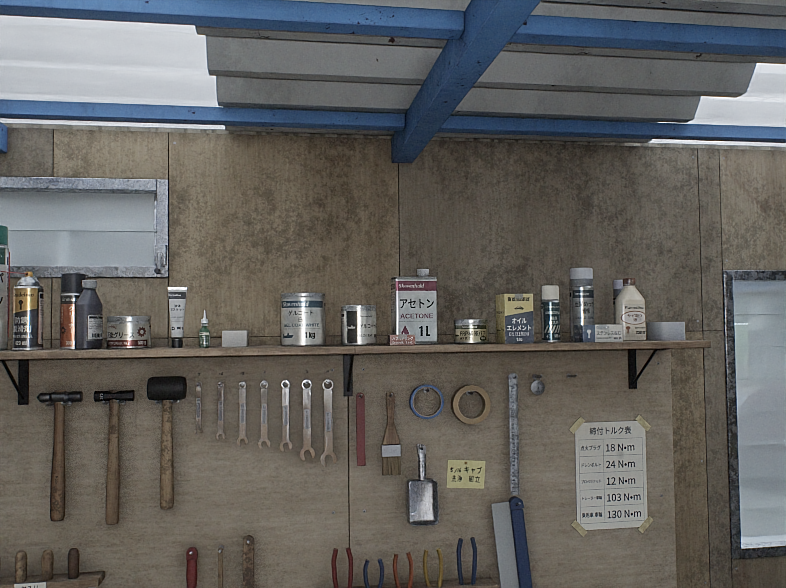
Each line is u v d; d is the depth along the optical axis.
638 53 1.381
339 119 1.727
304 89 1.661
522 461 1.962
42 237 1.879
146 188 1.876
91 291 1.696
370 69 1.486
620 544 1.995
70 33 1.373
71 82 1.586
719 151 2.144
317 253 1.944
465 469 1.936
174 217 1.890
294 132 1.919
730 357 2.113
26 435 1.769
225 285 1.903
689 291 2.109
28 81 1.573
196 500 1.825
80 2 1.086
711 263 2.124
